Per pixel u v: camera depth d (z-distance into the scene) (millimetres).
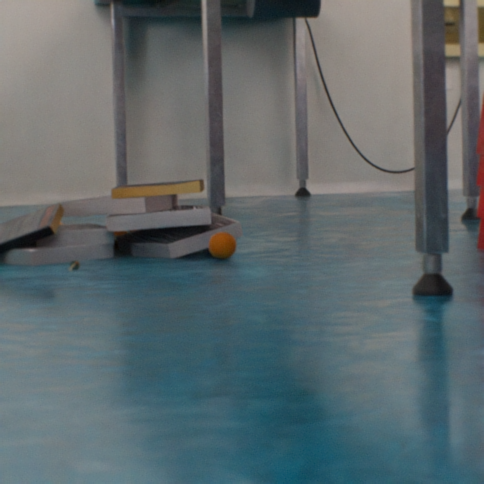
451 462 906
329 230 3097
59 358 1384
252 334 1520
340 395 1153
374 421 1045
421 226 1830
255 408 1108
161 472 902
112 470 910
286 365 1311
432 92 1807
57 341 1501
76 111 4728
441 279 1834
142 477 890
